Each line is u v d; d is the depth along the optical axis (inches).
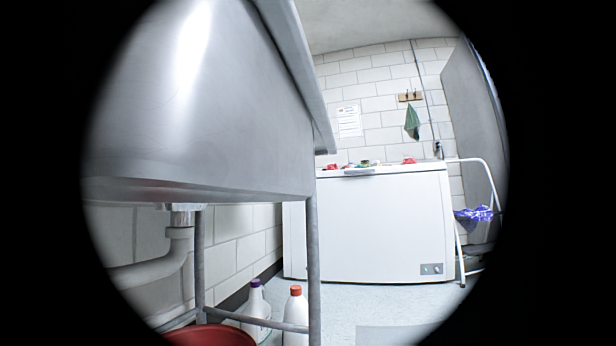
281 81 11.93
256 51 8.58
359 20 76.80
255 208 53.40
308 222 23.34
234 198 7.86
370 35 84.91
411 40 85.36
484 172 53.48
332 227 55.08
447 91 72.53
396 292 44.03
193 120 4.70
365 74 89.50
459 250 43.25
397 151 79.40
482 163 52.26
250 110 7.67
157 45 4.09
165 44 4.20
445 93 74.52
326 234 55.23
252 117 7.79
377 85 86.81
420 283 47.11
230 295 38.57
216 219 37.43
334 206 55.97
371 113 85.48
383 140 81.87
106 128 3.40
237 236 43.85
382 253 49.89
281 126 11.26
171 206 12.93
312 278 21.96
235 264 41.88
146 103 3.82
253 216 51.97
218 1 5.75
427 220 47.93
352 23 78.59
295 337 25.56
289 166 12.17
